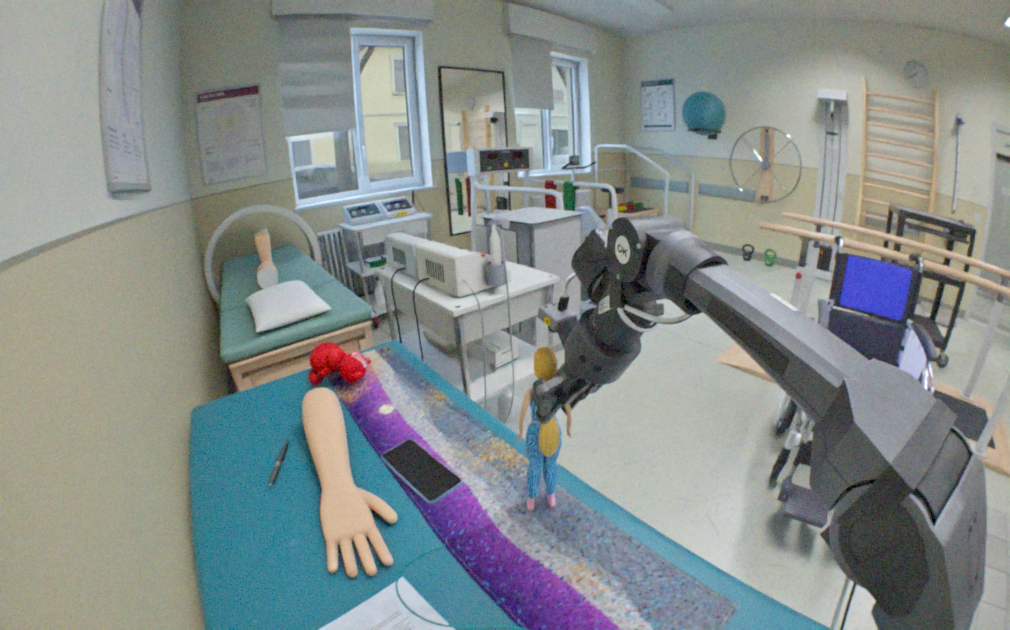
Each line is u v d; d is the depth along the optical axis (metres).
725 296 0.218
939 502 0.074
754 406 1.728
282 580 0.429
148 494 0.449
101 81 0.496
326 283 1.792
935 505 0.073
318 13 2.438
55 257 0.332
